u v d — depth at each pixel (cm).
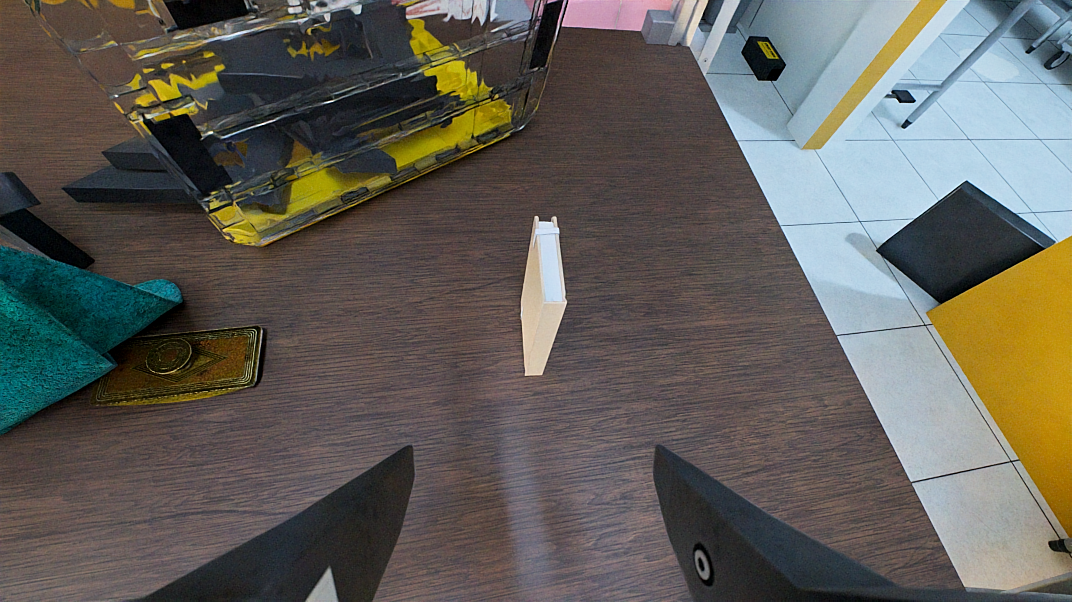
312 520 8.1
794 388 45.1
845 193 172.7
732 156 61.6
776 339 47.7
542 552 34.6
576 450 38.8
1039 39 251.9
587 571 34.5
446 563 33.3
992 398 131.7
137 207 44.1
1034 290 119.9
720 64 204.5
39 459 32.8
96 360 32.3
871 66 150.9
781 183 170.0
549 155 56.3
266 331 39.9
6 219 33.7
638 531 36.4
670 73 69.2
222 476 33.9
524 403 40.2
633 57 69.8
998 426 130.9
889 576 37.6
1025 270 121.4
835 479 41.0
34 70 50.7
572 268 48.3
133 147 39.1
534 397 40.6
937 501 116.9
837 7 170.7
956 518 115.4
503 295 45.4
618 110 62.8
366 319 41.9
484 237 48.6
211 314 39.9
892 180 181.1
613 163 57.3
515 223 50.1
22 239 35.1
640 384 42.8
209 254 42.8
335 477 35.0
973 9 278.7
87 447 33.6
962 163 194.4
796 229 158.9
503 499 36.1
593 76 65.8
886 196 175.5
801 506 39.4
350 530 8.5
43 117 47.7
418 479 35.9
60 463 32.8
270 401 37.1
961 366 139.2
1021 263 122.1
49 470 32.5
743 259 52.6
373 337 41.1
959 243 138.3
